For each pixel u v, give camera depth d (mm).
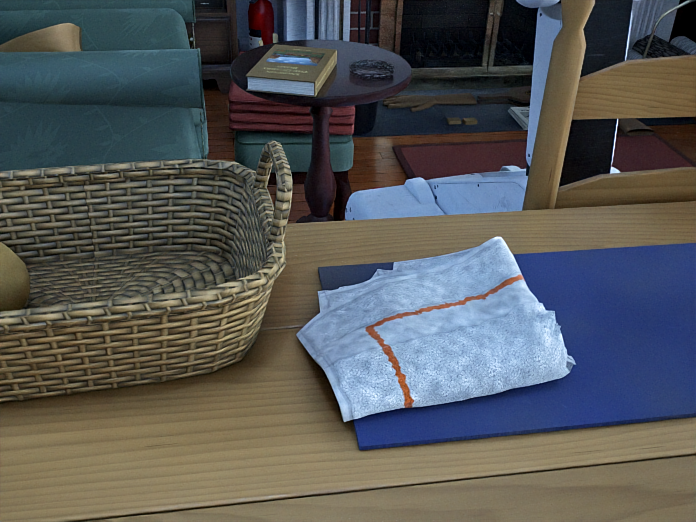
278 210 540
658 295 649
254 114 1925
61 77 1499
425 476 479
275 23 3500
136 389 540
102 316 478
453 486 473
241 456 490
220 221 678
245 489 467
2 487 464
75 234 665
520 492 470
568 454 498
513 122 2936
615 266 687
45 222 655
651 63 758
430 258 656
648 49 3016
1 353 488
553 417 521
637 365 570
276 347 584
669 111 790
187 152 1648
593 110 779
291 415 522
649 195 845
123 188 659
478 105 3082
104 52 1535
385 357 523
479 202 1388
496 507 460
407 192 1602
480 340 539
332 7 2958
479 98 3081
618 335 600
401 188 1617
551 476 482
